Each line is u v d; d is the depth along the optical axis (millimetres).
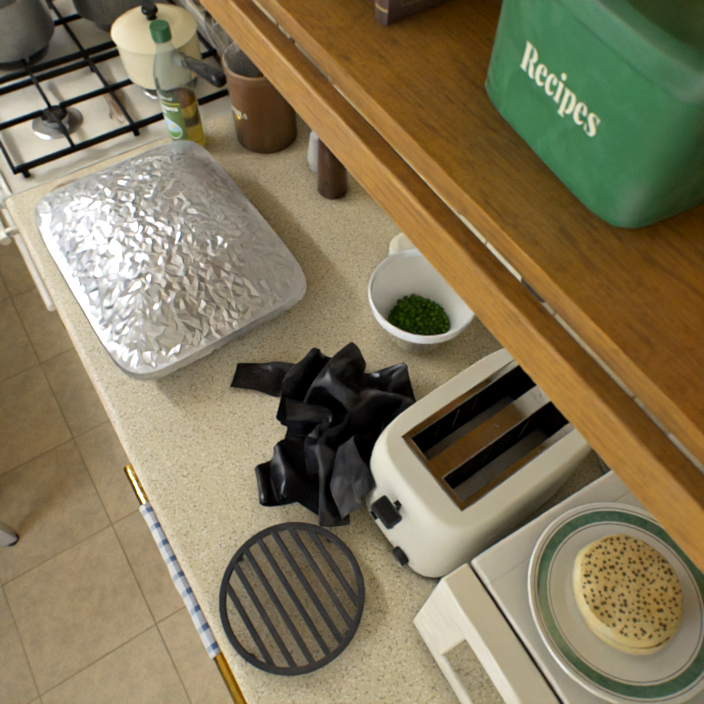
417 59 447
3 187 1141
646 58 295
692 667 492
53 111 1221
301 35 471
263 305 925
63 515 1740
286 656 730
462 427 770
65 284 1018
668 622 480
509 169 392
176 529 820
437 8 479
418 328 960
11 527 1687
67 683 1532
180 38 1180
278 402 916
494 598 530
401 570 799
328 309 1002
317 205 1115
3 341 2023
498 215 372
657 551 509
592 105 338
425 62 445
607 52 315
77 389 1939
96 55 1349
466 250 383
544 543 537
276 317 992
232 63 1104
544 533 540
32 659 1557
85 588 1644
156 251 897
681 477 311
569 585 527
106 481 1792
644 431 324
